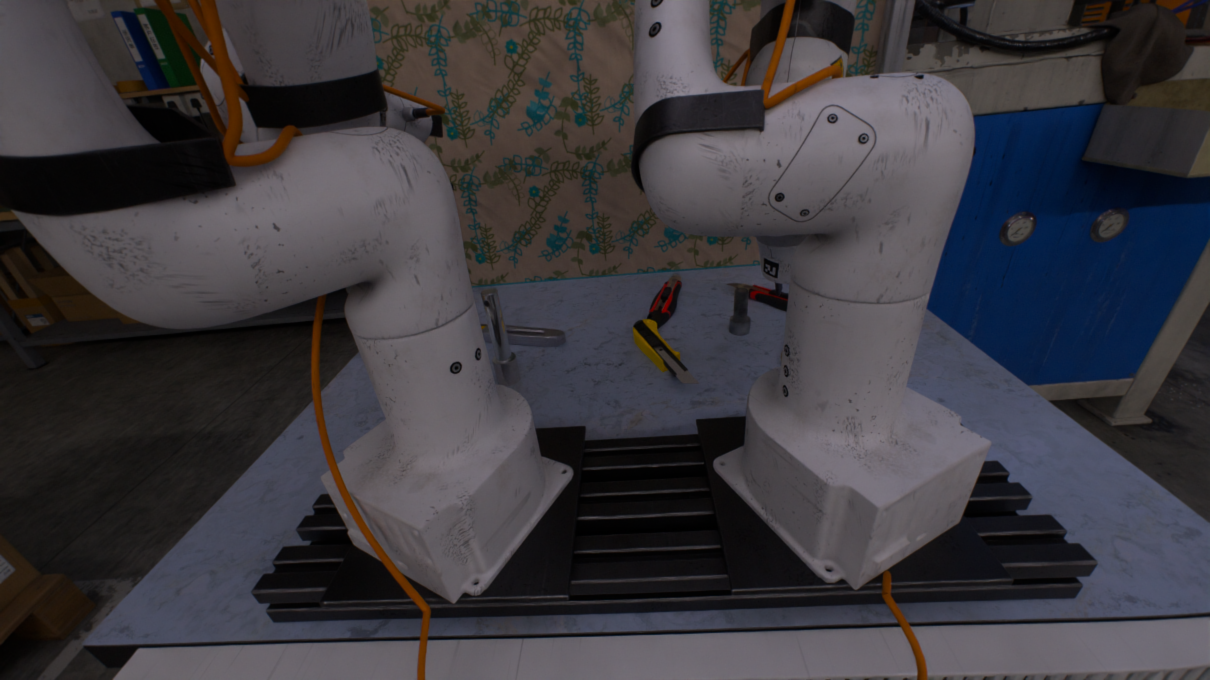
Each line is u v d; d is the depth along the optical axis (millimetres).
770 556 323
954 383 543
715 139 233
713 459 409
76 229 168
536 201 863
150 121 214
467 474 312
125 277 184
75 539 1402
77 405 2104
